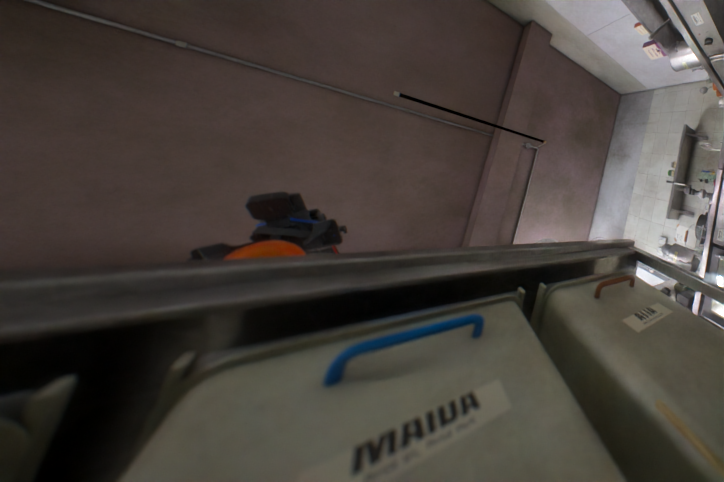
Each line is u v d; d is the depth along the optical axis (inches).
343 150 63.68
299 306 12.69
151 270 9.92
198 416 7.47
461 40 81.38
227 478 6.40
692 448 10.65
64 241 40.85
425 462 7.67
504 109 89.68
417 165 75.68
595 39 95.03
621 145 135.52
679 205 99.57
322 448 7.41
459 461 7.89
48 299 8.46
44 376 8.52
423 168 76.90
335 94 61.74
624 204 123.40
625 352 14.90
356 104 64.65
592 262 29.63
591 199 135.81
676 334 18.16
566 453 8.85
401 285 14.40
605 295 21.47
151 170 45.62
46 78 38.84
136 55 43.69
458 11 79.96
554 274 25.34
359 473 7.04
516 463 8.20
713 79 56.81
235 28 50.63
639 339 16.48
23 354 8.26
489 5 86.85
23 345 8.25
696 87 109.37
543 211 112.50
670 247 89.08
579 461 8.70
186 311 9.44
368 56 65.48
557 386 11.47
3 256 37.85
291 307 12.50
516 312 16.17
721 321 58.65
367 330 11.73
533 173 106.68
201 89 48.51
